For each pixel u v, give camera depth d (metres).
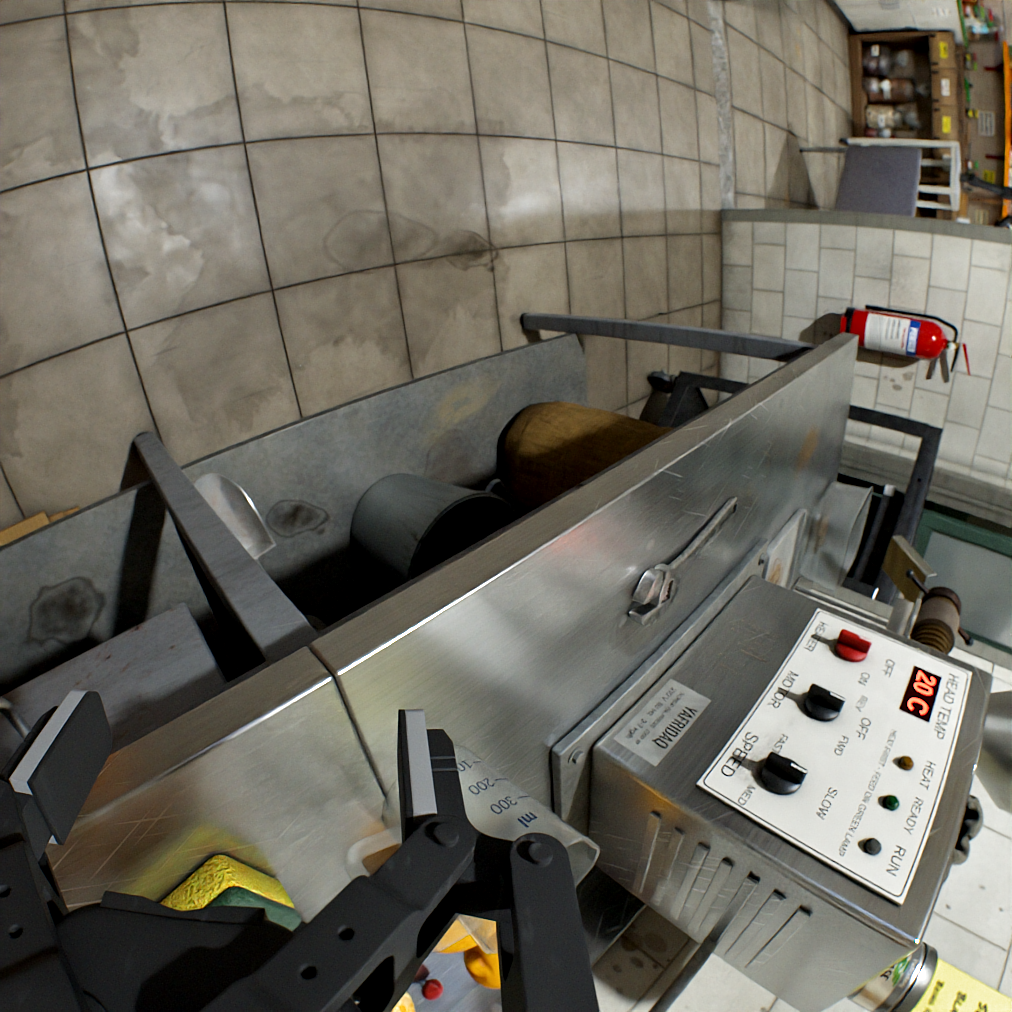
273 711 0.241
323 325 1.066
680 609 0.543
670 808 0.408
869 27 2.463
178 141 0.742
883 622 0.819
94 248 0.719
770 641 0.543
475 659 0.332
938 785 0.342
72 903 0.183
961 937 0.458
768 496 0.649
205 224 0.834
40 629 0.676
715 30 1.620
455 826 0.098
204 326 0.901
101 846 0.190
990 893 0.492
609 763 0.454
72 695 0.113
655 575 0.446
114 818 0.193
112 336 0.794
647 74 1.450
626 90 1.413
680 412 1.800
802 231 1.771
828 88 2.574
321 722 0.263
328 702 0.262
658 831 0.437
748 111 1.943
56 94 0.570
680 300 1.953
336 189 0.976
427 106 1.031
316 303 1.039
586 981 0.068
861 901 0.286
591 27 1.236
